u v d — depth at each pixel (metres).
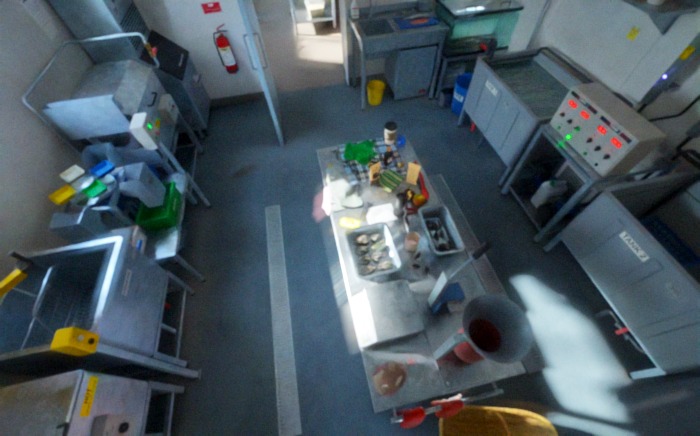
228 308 2.417
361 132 3.648
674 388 1.991
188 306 2.439
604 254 2.012
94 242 1.732
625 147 1.783
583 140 2.045
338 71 4.498
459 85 3.736
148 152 2.432
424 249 1.652
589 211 2.060
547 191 2.501
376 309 1.356
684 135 2.105
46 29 2.334
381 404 1.235
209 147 3.584
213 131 3.760
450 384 1.261
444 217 1.709
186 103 3.298
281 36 5.252
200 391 2.078
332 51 4.868
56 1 2.397
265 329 2.310
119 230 2.112
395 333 1.292
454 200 2.984
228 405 2.023
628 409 1.933
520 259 2.581
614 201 1.872
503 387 2.029
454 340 1.032
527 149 2.514
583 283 2.436
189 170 3.366
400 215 1.772
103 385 1.411
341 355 2.182
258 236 2.814
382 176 1.971
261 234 2.826
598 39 2.557
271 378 2.110
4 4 2.023
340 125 3.742
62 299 1.874
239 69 3.742
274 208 3.017
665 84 2.044
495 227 2.780
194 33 3.326
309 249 2.712
